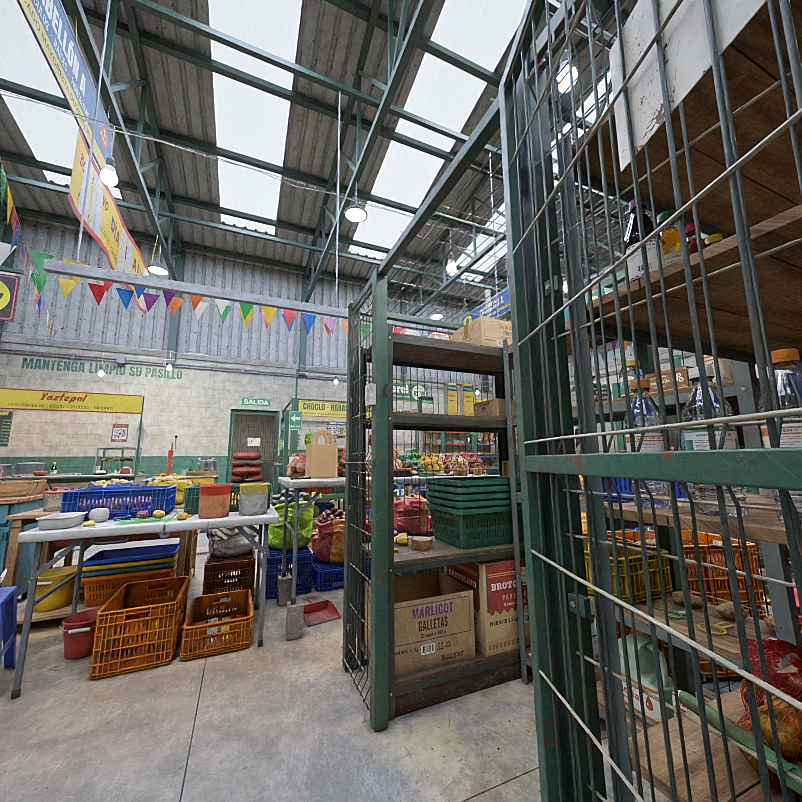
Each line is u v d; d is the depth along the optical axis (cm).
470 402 197.8
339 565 314.4
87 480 529.7
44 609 244.4
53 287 689.2
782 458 25.7
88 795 120.1
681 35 35.9
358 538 179.9
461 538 183.0
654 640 38.3
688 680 145.4
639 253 73.1
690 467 33.1
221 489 217.2
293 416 578.4
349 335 213.4
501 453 250.7
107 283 390.1
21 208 659.5
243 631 210.8
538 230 76.3
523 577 180.0
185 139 560.9
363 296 194.8
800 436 48.2
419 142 593.1
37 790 122.5
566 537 67.1
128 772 128.3
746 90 65.9
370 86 521.8
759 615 182.2
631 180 86.2
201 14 436.9
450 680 164.4
